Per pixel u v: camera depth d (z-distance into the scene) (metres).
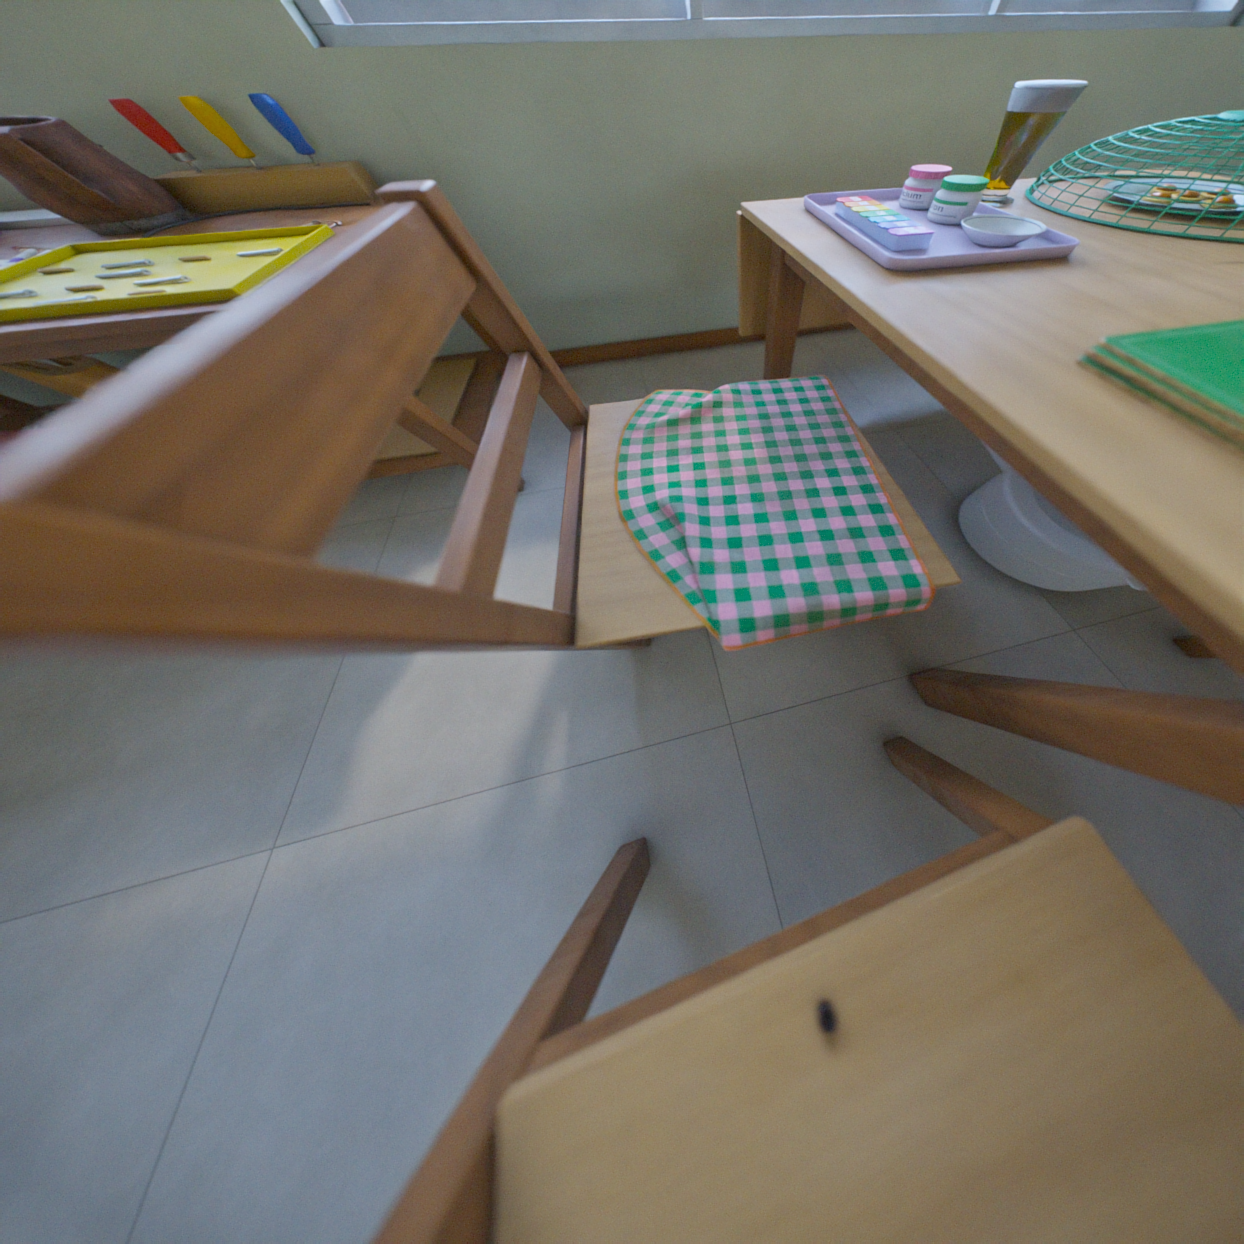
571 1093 0.218
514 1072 0.241
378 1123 0.399
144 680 0.695
